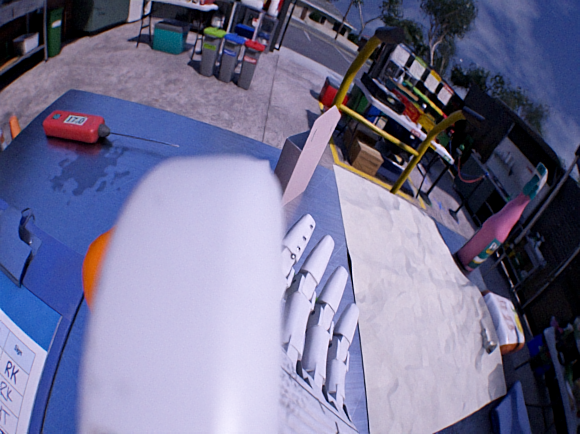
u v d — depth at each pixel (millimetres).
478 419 193
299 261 241
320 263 136
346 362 121
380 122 4747
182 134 282
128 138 234
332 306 131
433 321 272
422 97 4564
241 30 2695
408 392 191
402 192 2855
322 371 98
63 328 98
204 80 2443
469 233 3432
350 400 169
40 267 105
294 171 240
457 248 460
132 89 1770
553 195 1106
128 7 2753
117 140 224
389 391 186
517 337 270
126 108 264
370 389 181
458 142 5400
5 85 870
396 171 3067
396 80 3417
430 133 636
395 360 211
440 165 5473
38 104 1070
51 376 75
